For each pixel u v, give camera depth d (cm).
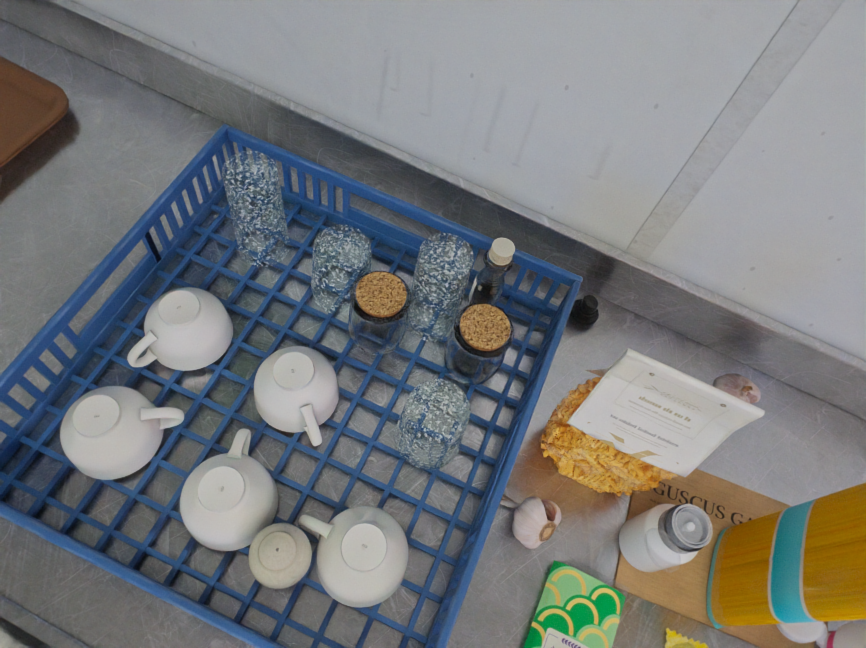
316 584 63.7
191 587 63.1
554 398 78.3
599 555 69.7
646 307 83.8
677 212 70.9
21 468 65.4
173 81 90.6
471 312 70.0
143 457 66.1
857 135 55.5
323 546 61.6
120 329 75.4
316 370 68.6
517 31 62.1
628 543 67.7
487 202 81.3
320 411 69.3
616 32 57.8
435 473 70.6
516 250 76.2
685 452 59.4
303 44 76.1
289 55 78.6
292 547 58.3
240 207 86.2
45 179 84.4
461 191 81.9
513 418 74.9
